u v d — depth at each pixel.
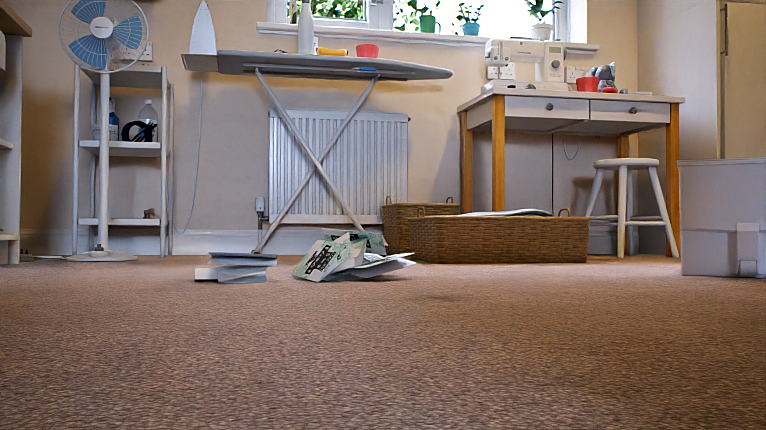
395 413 0.425
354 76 3.308
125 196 3.244
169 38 3.298
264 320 0.868
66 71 3.200
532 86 3.231
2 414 0.419
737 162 1.742
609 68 3.389
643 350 0.657
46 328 0.789
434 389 0.490
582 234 2.564
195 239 3.288
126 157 3.248
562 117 3.148
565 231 2.551
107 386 0.496
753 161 1.728
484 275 1.795
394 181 3.417
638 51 3.799
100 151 2.619
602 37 3.767
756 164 1.728
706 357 0.621
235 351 0.642
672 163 3.255
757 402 0.456
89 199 3.211
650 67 3.688
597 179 3.310
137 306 1.023
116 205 3.235
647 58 3.716
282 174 3.299
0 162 2.330
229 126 3.348
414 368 0.566
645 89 3.731
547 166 3.687
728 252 1.780
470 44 3.597
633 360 0.605
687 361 0.601
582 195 3.726
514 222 2.508
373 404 0.447
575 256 2.563
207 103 3.329
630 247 3.440
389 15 3.751
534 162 3.672
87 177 3.211
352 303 1.078
